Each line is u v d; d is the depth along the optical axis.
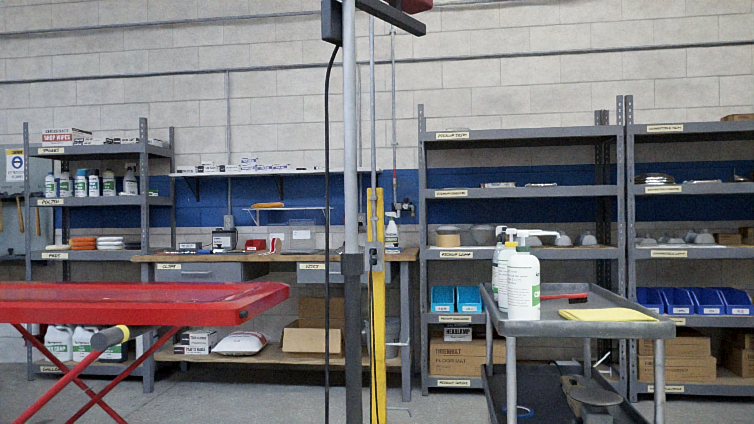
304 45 3.881
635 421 1.590
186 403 3.235
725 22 3.498
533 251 3.210
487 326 2.073
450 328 3.398
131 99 4.067
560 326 1.348
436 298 3.593
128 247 3.681
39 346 2.218
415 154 3.778
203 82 3.988
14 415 3.078
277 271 3.817
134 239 4.071
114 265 4.095
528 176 3.674
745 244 3.339
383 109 3.807
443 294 3.585
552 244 3.377
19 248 4.181
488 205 3.712
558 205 3.648
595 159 3.593
